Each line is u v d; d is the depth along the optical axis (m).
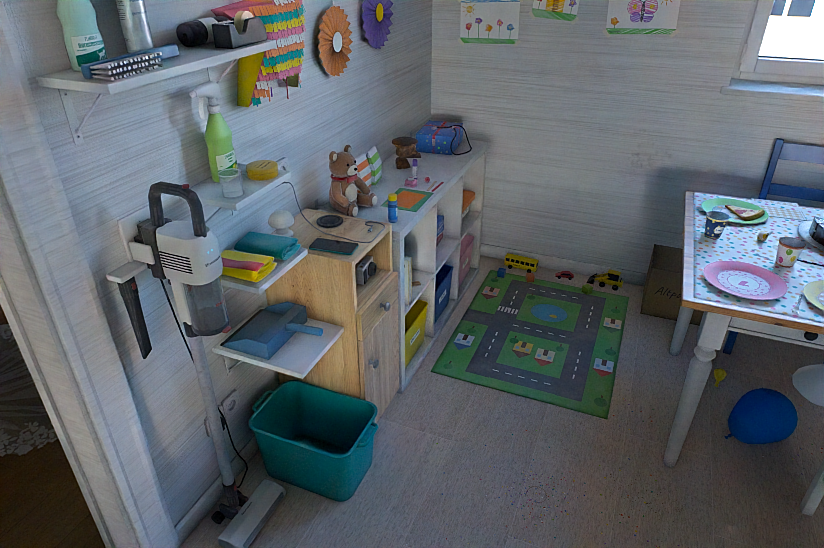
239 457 2.076
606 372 2.561
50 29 1.154
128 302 1.431
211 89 1.512
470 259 3.212
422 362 2.633
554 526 1.906
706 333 1.799
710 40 2.541
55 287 1.261
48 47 1.157
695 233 2.072
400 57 2.700
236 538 1.816
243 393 2.041
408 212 2.209
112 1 1.268
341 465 1.872
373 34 2.354
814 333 1.650
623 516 1.938
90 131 1.281
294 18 1.708
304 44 1.968
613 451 2.179
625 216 3.056
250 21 1.438
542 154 3.073
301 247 1.887
